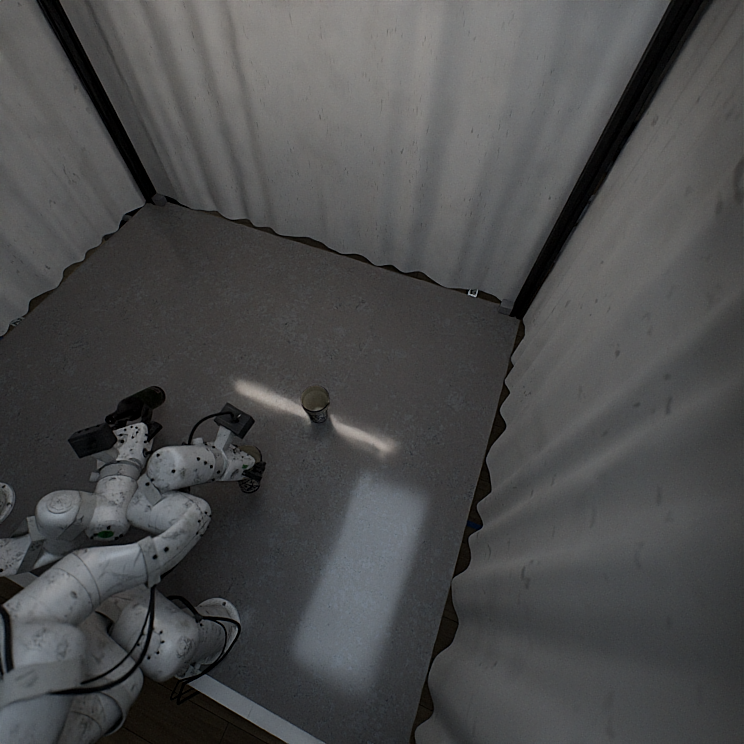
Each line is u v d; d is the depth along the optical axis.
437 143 1.065
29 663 0.416
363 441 1.153
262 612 0.938
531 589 0.519
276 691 0.863
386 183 1.210
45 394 1.228
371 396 1.227
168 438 1.156
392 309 1.402
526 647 0.530
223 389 1.238
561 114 0.899
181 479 0.680
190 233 1.596
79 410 1.201
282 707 0.850
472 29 0.845
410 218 1.279
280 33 1.002
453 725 0.648
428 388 1.242
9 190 1.236
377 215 1.318
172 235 1.590
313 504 1.063
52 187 1.333
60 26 1.157
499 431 2.060
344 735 0.827
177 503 0.670
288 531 1.029
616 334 0.556
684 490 0.328
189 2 1.018
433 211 1.255
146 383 1.248
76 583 0.523
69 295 1.430
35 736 0.406
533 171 1.026
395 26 0.880
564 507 0.538
